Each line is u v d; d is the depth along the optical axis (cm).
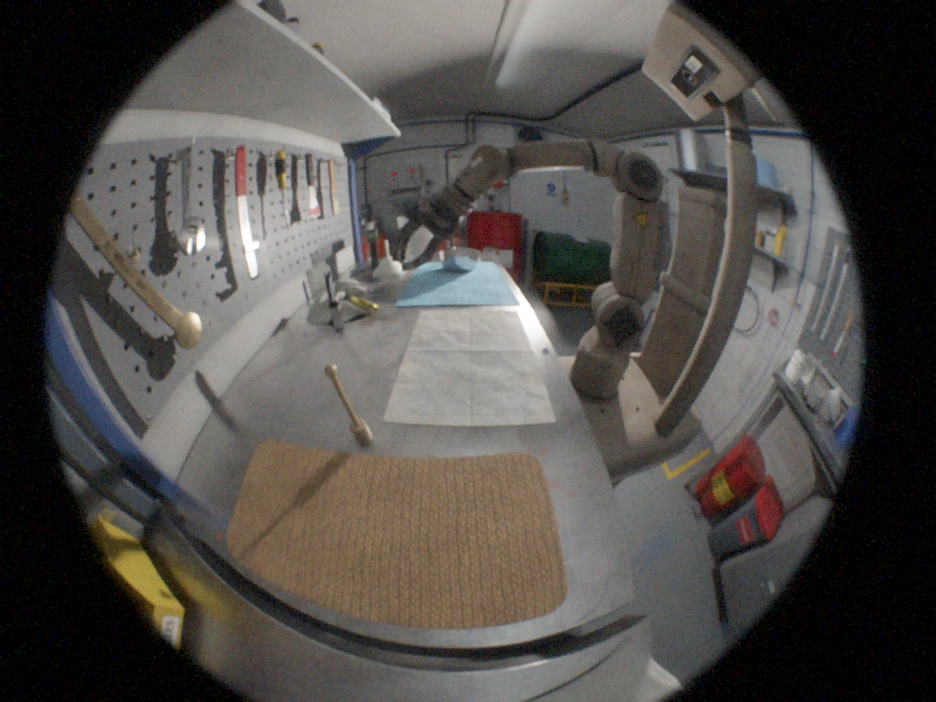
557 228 248.2
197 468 13.8
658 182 15.1
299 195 45.3
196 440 17.7
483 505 17.7
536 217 242.6
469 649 7.1
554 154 20.5
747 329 50.9
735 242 8.7
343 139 55.8
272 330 46.1
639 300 26.2
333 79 16.2
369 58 42.8
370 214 213.3
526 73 66.4
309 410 27.7
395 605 8.8
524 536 14.6
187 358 17.9
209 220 18.0
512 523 15.9
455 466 21.5
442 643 5.7
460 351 38.4
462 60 58.0
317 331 46.2
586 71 41.8
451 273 72.7
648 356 39.5
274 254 41.4
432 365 35.6
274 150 27.5
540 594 9.2
